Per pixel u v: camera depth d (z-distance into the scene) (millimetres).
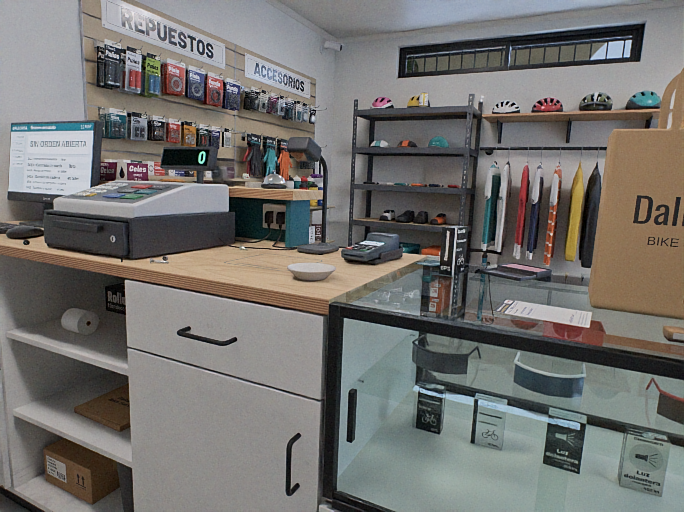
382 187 3729
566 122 3421
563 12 3308
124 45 2269
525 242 3659
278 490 948
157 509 1136
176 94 2479
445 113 3691
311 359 868
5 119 1852
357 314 811
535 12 3328
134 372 1107
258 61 3195
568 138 3427
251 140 3052
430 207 3970
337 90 4220
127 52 2173
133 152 2393
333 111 4265
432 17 3505
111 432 1349
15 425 1469
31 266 1460
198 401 1021
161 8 2460
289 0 3280
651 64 3145
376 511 850
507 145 3626
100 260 1120
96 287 1672
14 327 1434
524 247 3667
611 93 3270
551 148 3210
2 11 1802
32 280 1467
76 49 2077
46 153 1735
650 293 809
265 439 946
